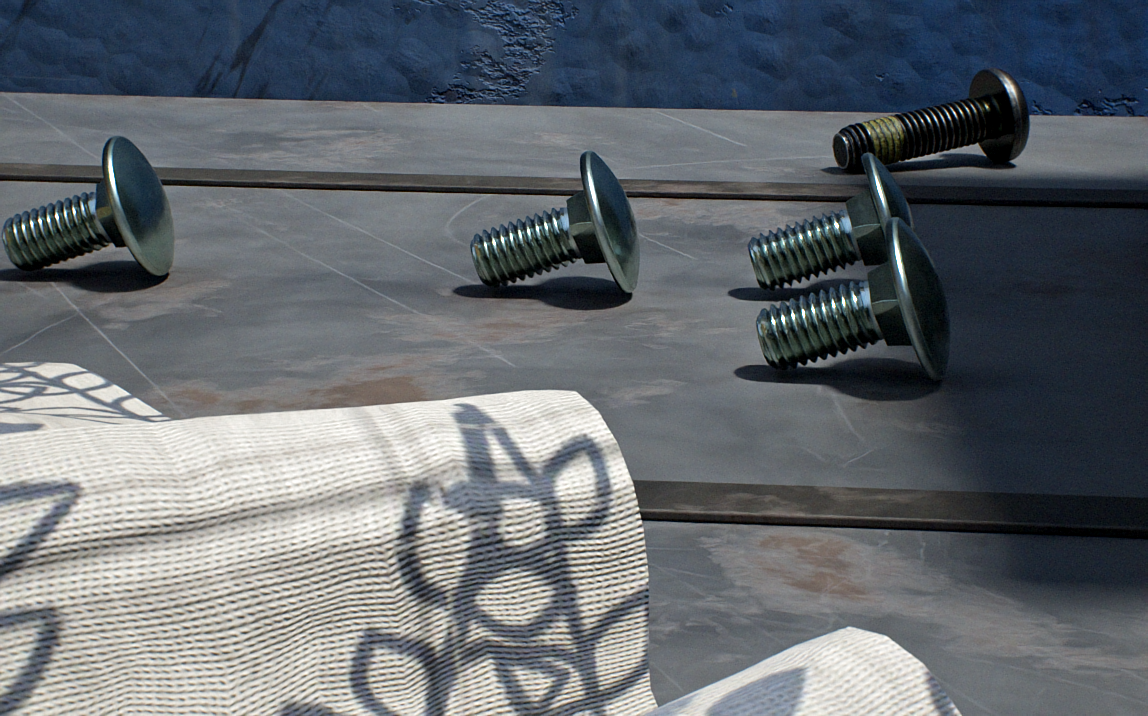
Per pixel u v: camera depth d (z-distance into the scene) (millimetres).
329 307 407
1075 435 341
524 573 218
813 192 496
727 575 285
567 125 579
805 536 299
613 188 408
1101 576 287
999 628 270
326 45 612
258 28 613
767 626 270
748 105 608
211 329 392
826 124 583
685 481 319
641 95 609
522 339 388
